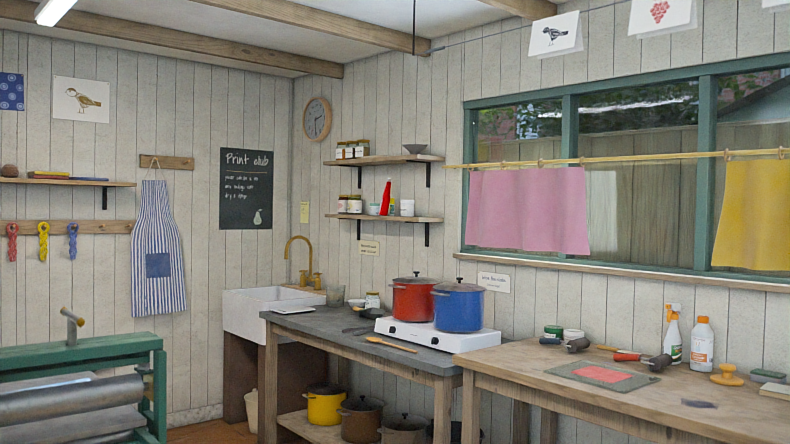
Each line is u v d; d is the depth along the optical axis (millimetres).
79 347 1459
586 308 2514
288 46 3422
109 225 3505
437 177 3188
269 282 4234
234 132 4021
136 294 3553
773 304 1975
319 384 3465
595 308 2482
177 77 3756
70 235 3335
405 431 2807
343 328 2985
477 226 2933
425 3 2650
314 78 4090
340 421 3363
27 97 3219
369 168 3630
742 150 1983
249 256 4126
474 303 2551
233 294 3781
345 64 3817
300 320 3166
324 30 2787
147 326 3687
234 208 4038
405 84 3381
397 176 3434
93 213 3462
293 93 4298
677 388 1863
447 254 3133
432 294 2775
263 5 2569
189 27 3076
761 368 2002
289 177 4311
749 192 1968
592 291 2492
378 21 2925
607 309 2440
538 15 2529
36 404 1408
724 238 2042
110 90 3498
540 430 2689
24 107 3211
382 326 2840
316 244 4073
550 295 2650
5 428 1466
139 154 3621
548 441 2560
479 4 2646
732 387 1879
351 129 3769
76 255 3409
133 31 2981
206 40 3231
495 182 2775
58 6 2300
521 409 2669
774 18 1972
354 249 3746
